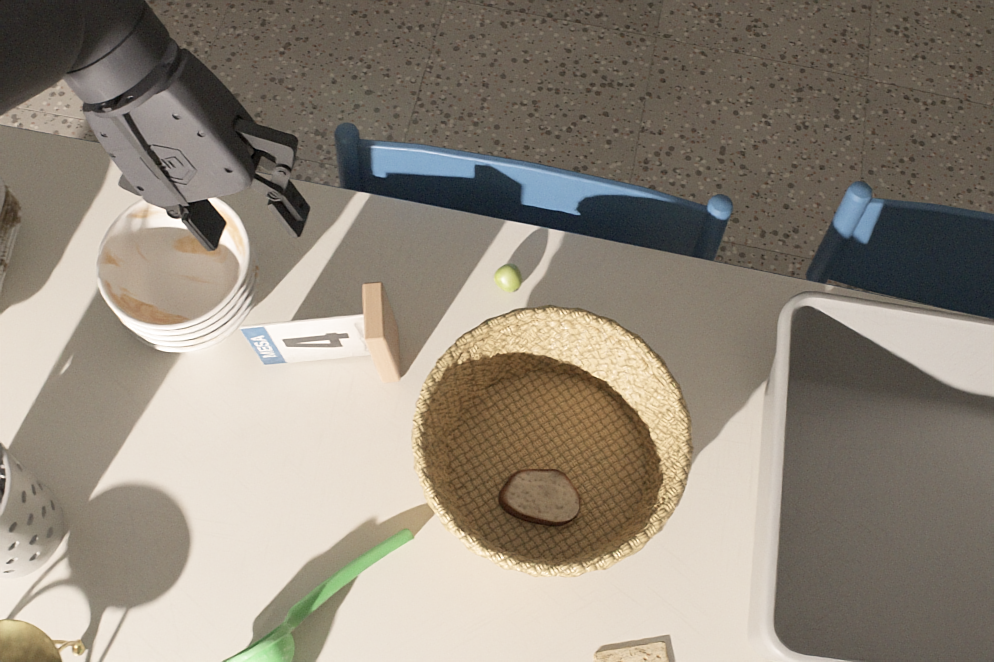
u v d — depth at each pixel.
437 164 1.032
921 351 0.895
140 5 0.665
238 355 0.975
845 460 0.940
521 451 0.936
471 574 0.898
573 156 1.821
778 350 0.840
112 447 0.937
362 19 1.933
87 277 1.004
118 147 0.728
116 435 0.942
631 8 1.954
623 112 1.859
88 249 1.017
